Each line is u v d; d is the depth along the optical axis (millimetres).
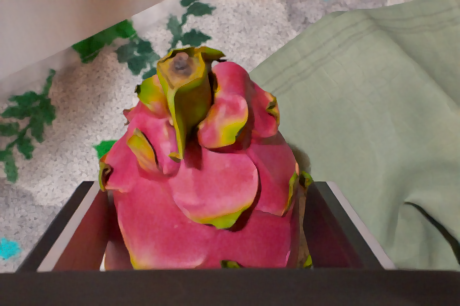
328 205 122
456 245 207
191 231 118
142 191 120
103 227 134
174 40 217
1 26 212
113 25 215
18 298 68
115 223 134
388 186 206
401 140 208
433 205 177
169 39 217
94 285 71
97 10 220
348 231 108
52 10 217
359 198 208
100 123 202
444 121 195
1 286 71
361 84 214
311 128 213
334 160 211
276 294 70
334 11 226
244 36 223
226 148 113
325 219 118
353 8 235
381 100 212
